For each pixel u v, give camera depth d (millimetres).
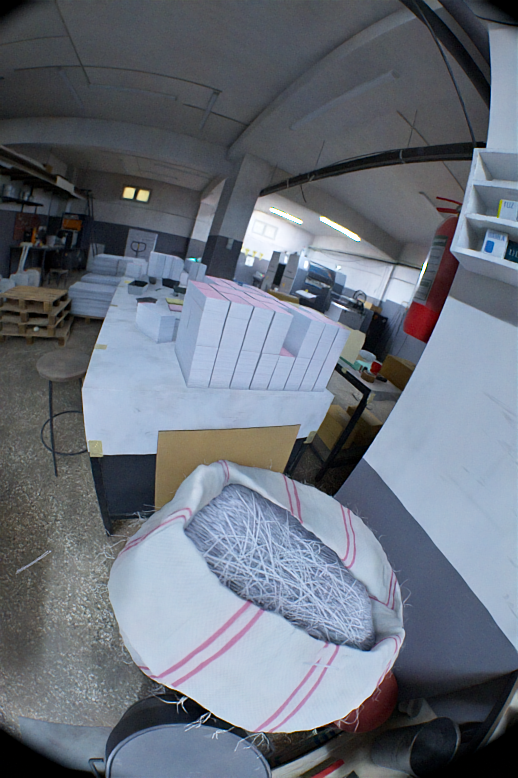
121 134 2478
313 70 1009
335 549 547
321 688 233
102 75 1148
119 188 5807
